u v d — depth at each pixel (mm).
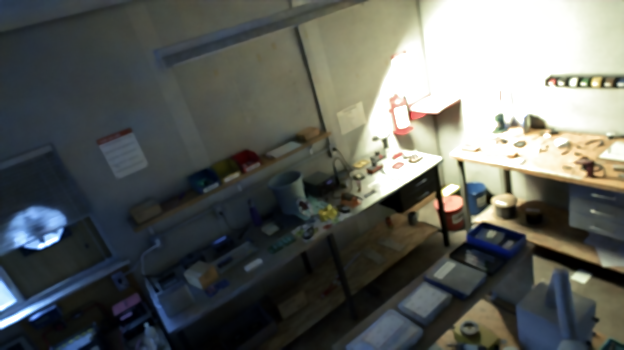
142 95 2557
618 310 2628
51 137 2330
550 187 3462
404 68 3798
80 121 2395
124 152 2566
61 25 2246
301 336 3156
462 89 3745
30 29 2173
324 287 3332
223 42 1908
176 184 2801
